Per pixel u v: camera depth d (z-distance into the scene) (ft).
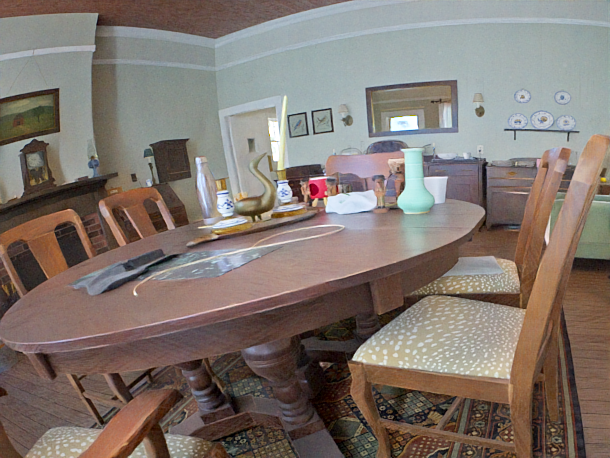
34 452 1.528
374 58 11.085
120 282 1.828
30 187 5.071
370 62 11.200
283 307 1.658
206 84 11.291
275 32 10.315
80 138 6.286
